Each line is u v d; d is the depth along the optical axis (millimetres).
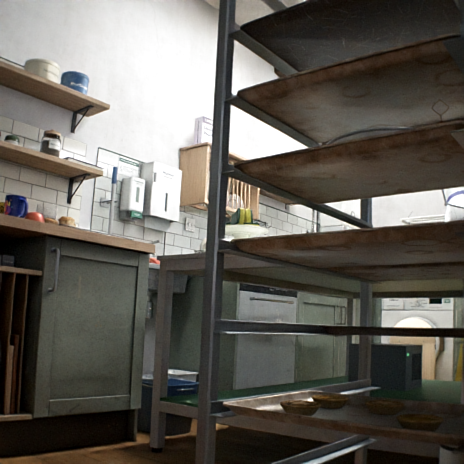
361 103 895
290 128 1025
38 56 2661
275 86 871
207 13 3797
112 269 2229
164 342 2164
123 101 3113
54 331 1984
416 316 4034
